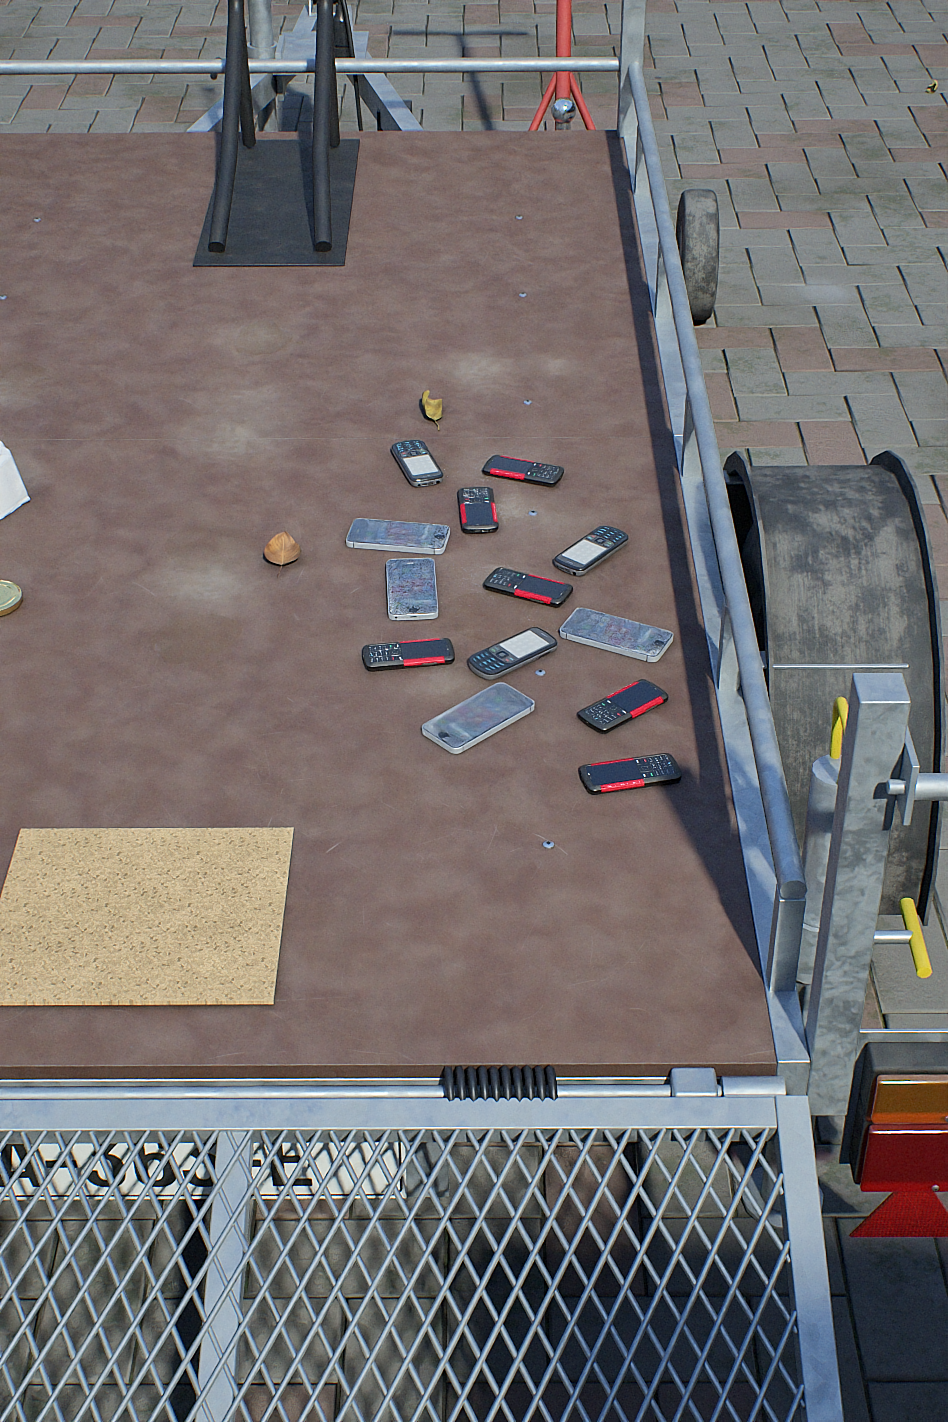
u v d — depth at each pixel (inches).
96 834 80.17
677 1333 64.20
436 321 117.96
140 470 103.91
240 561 96.73
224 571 96.02
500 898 77.06
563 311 118.96
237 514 100.29
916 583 87.26
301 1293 65.18
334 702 87.41
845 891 65.29
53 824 80.79
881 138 196.75
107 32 226.84
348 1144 68.18
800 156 192.45
